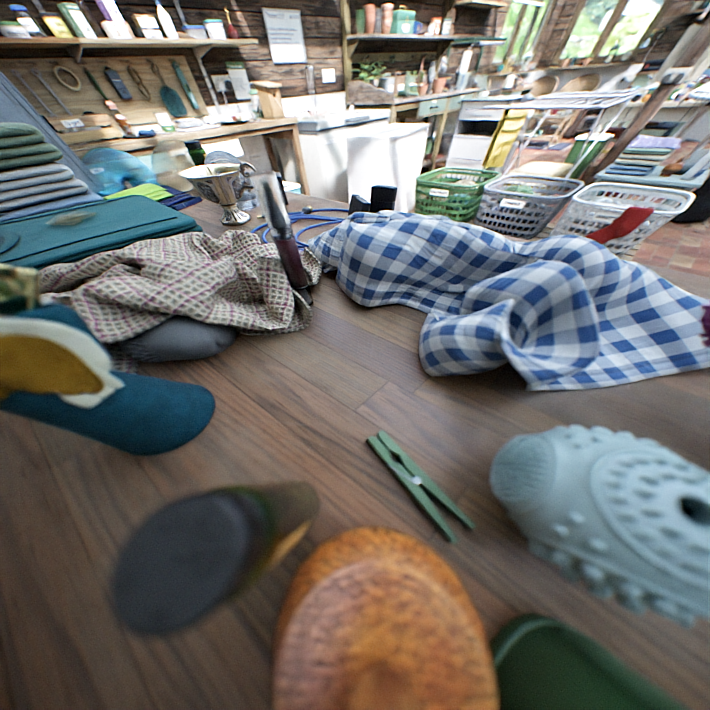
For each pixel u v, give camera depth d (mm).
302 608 74
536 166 2160
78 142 1331
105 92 1490
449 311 238
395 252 196
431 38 2485
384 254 198
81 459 162
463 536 126
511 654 90
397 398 181
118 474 155
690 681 93
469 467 147
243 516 60
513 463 109
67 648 107
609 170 1313
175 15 1489
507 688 82
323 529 131
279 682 65
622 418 162
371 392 185
